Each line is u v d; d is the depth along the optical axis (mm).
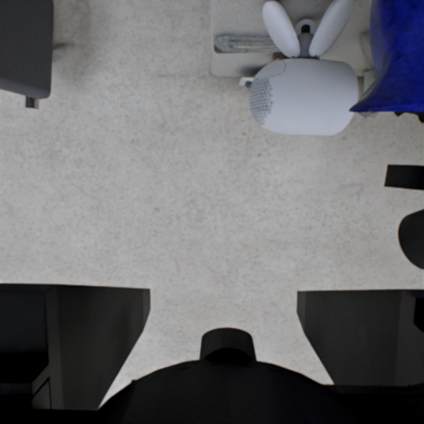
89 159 791
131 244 827
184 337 871
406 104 185
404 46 192
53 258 837
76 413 77
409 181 357
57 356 86
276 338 868
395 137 772
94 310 104
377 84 200
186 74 753
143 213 813
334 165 785
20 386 74
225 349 55
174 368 55
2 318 80
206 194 802
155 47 743
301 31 373
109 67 753
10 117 776
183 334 870
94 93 763
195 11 729
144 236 823
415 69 188
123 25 736
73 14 734
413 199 797
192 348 877
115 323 118
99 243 828
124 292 125
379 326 91
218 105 764
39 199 810
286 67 348
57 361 86
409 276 832
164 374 54
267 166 788
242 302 851
